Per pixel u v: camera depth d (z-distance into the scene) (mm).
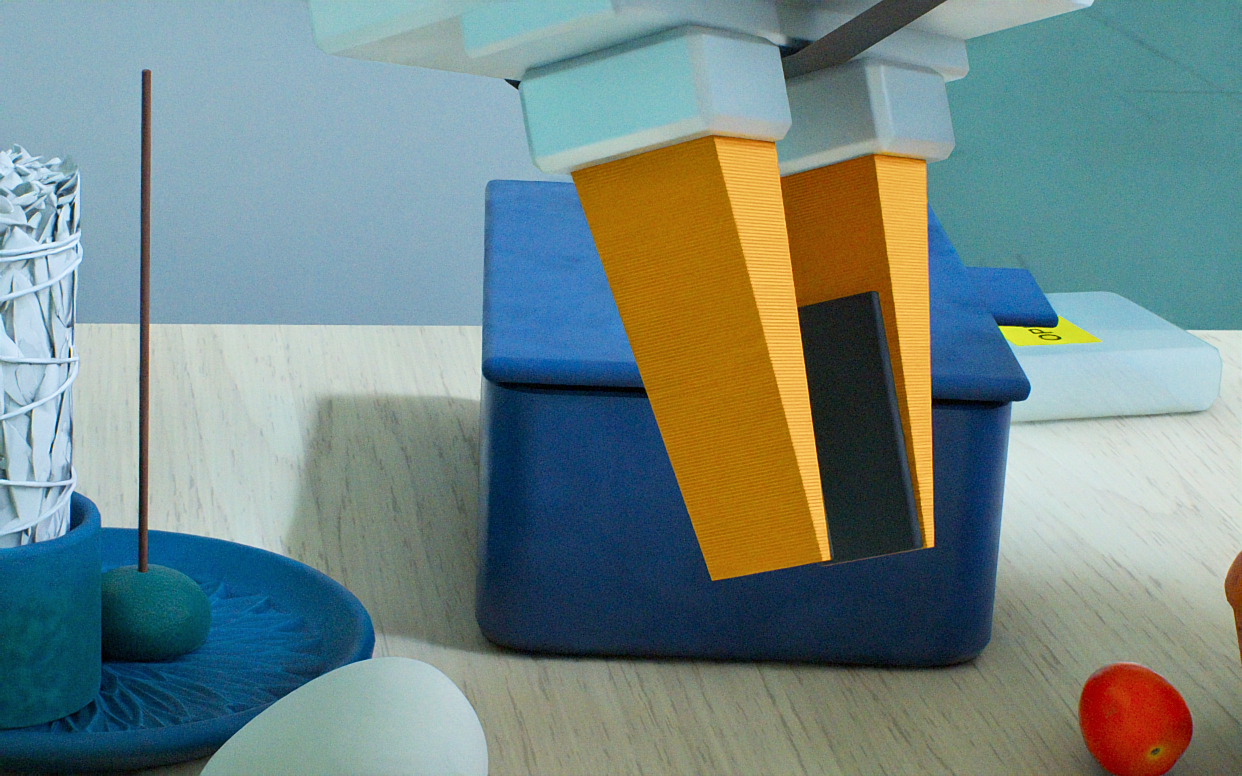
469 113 1105
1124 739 705
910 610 771
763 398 354
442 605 806
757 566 360
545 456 756
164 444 921
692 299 355
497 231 868
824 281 387
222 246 1106
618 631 770
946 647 774
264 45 1087
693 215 352
